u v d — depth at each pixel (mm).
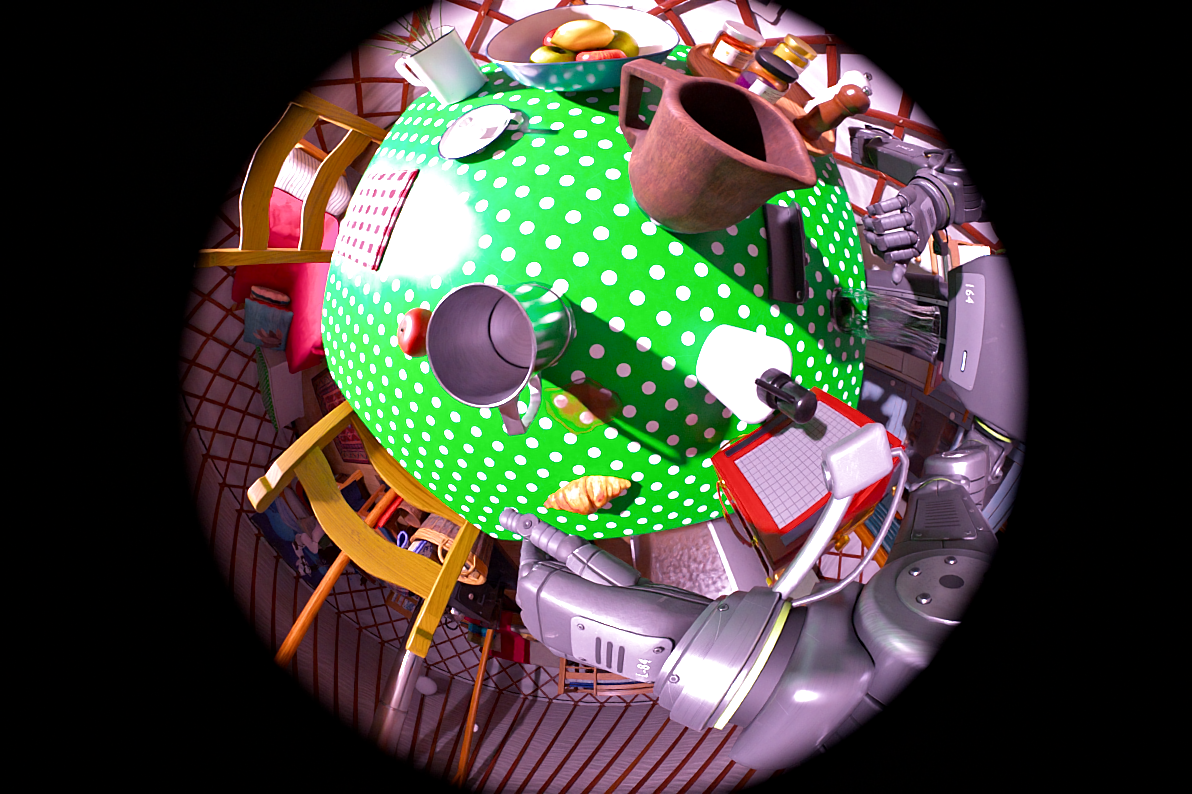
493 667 1692
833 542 139
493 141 179
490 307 246
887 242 71
